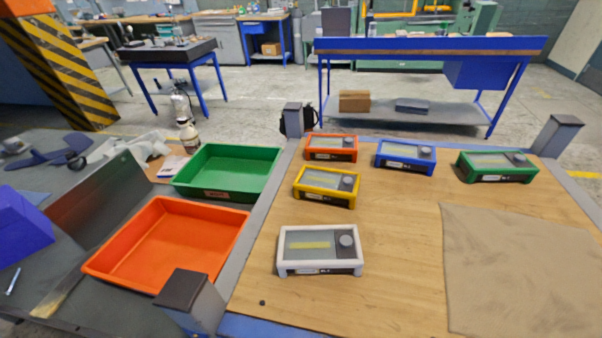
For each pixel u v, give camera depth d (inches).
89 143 47.52
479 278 12.96
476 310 11.77
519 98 128.62
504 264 13.49
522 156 18.09
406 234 15.34
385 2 164.80
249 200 32.48
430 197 17.68
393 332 11.27
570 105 119.83
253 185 35.75
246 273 13.84
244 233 16.04
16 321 52.90
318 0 172.83
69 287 24.78
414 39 82.04
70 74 107.28
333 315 11.94
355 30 162.79
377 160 20.01
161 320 22.32
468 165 18.29
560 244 14.27
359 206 17.33
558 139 19.48
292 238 14.00
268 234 15.84
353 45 87.16
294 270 13.08
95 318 22.72
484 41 78.32
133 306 23.40
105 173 29.32
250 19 168.84
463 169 19.16
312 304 12.38
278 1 175.02
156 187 36.72
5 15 89.46
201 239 28.80
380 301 12.34
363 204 17.46
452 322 11.42
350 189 16.64
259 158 40.18
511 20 157.63
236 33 178.73
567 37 150.96
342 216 16.70
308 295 12.74
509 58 80.79
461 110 106.27
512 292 12.34
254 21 170.55
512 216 15.96
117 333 21.66
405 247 14.64
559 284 12.53
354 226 14.19
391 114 106.46
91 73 115.44
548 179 18.54
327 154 20.97
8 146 45.45
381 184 18.98
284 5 175.84
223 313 12.34
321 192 16.80
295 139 24.76
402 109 107.12
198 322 10.29
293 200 18.09
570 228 15.05
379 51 86.63
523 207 16.57
